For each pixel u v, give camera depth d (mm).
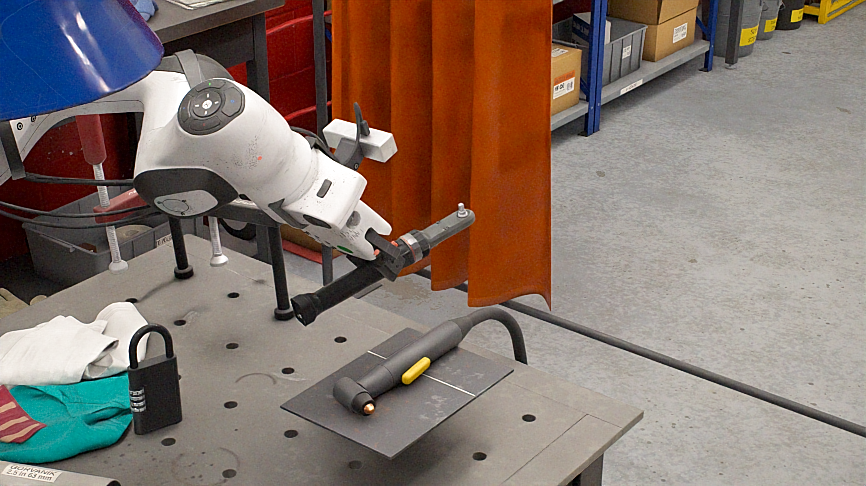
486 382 1518
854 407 3210
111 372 1635
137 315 1751
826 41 5854
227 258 1836
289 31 4161
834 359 3412
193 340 1750
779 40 5867
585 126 4849
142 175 1380
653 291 3745
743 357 3420
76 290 1876
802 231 4100
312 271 3856
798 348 3462
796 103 5137
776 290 3751
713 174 4505
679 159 4625
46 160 3548
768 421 3155
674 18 5237
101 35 1027
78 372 1625
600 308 3656
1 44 972
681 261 3915
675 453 3037
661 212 4226
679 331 3541
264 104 1353
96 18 1029
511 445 1534
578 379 3324
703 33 5692
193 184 1363
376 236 1503
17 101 970
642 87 5304
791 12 5962
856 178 4474
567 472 1486
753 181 4451
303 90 4289
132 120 3684
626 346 3027
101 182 1462
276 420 1580
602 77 4911
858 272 3851
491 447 1530
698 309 3651
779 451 3044
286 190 1395
